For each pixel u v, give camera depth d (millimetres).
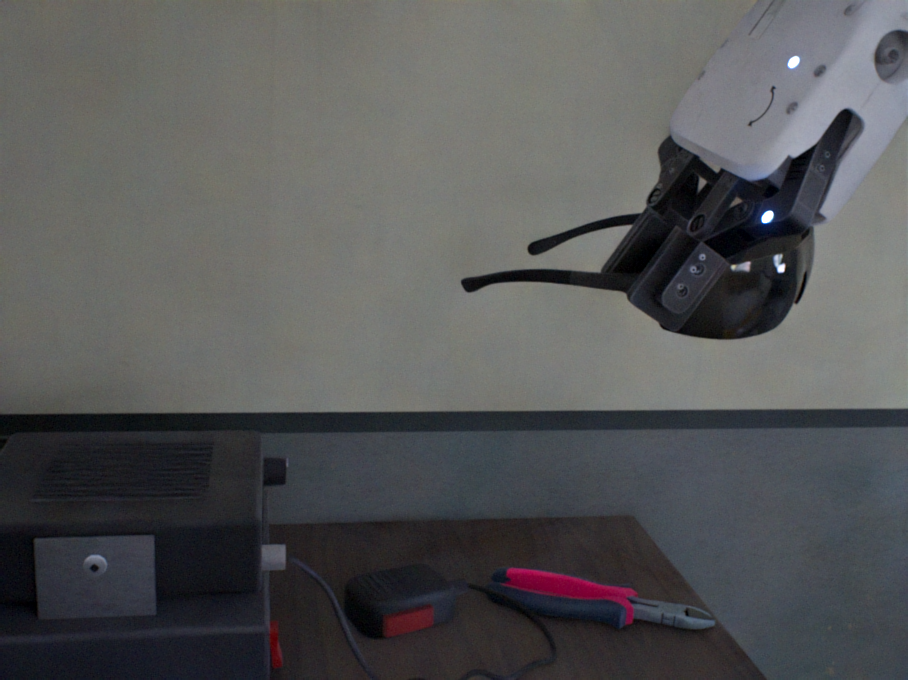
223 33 867
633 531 986
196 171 892
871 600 1125
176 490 681
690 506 1057
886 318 1041
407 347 964
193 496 673
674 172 498
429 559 908
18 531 624
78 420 929
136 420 938
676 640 797
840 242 1011
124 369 925
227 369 940
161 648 631
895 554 1115
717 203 457
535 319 978
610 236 970
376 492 995
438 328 964
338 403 966
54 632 622
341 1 876
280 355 945
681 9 927
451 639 781
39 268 890
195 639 634
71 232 887
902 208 1013
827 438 1064
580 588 846
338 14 878
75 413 927
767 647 1118
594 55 924
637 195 964
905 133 993
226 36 868
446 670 741
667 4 923
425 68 902
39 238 884
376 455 986
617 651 777
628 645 786
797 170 434
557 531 978
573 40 917
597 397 1009
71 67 854
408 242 939
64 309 902
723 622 1100
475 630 796
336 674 729
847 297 1028
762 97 449
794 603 1109
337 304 942
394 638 779
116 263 900
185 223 901
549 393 1000
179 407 942
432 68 903
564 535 970
